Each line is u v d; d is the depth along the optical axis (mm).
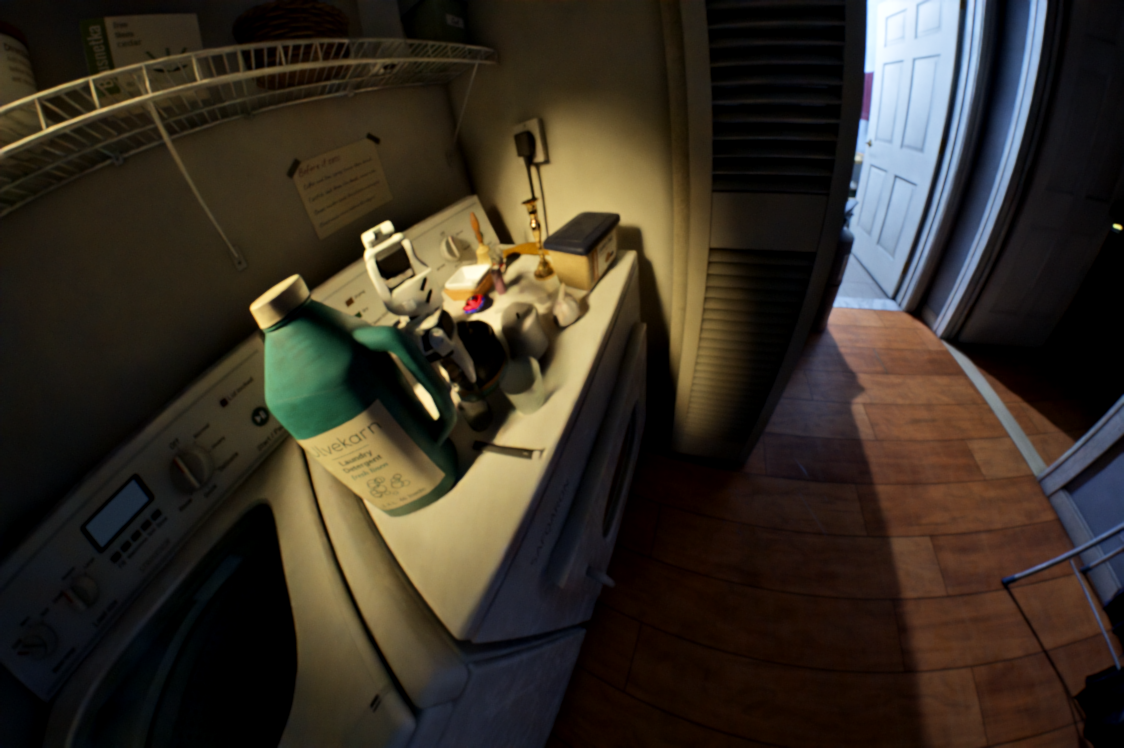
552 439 278
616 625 487
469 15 646
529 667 194
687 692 298
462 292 562
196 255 201
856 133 299
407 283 223
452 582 149
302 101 378
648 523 745
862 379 865
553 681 259
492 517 204
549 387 346
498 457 263
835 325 1200
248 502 148
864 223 1517
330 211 487
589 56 579
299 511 167
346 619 97
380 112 590
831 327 1201
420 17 500
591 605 491
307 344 126
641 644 430
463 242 744
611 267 599
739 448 781
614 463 422
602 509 369
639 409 657
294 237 404
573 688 350
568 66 612
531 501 222
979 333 554
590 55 577
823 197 374
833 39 262
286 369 114
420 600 166
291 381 115
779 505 641
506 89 718
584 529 286
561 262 530
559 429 289
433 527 191
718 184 471
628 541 706
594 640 458
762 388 626
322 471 226
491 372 340
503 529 193
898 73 921
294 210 400
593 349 395
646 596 544
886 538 366
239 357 223
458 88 791
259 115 295
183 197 172
